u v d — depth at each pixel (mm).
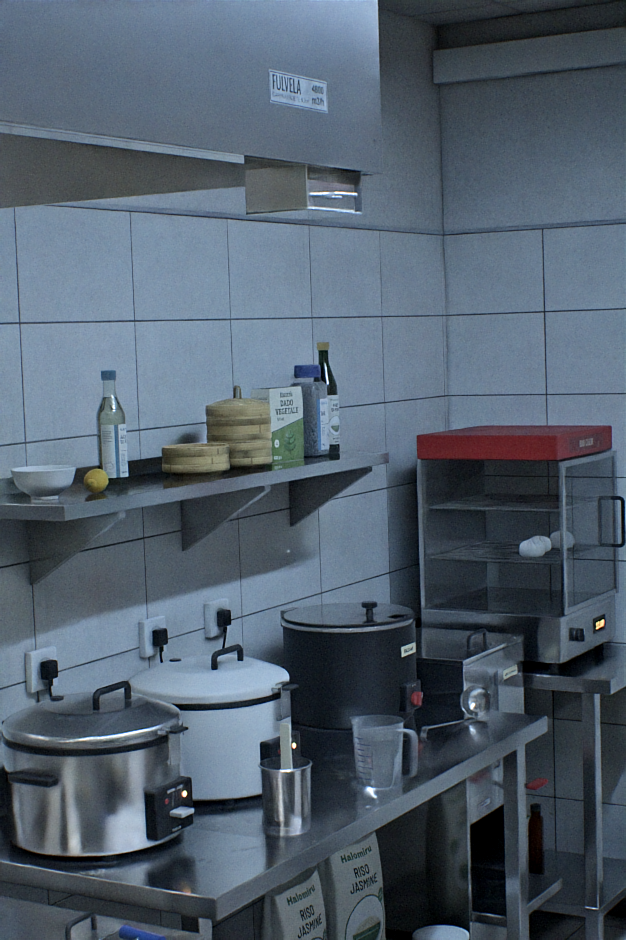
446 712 4165
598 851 4565
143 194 2797
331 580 4590
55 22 1894
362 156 2521
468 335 5150
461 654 4307
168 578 3925
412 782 3528
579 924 5010
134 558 3809
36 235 3497
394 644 4021
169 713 3170
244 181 2692
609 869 4899
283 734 3215
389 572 4888
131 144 2074
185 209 3970
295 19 2348
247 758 3401
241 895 2904
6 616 3432
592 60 4818
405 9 4836
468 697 4122
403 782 3531
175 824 3114
